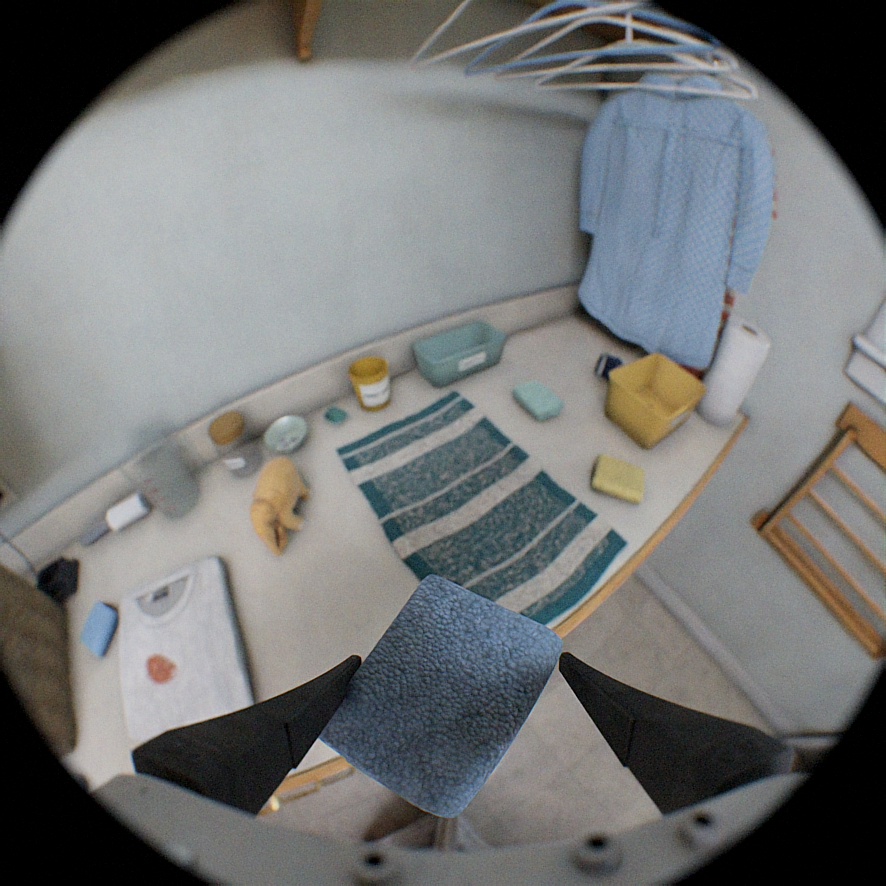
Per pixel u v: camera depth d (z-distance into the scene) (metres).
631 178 0.527
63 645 0.319
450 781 0.086
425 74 0.379
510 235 0.735
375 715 0.106
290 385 0.663
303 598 0.458
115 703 0.290
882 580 0.368
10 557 0.370
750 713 0.779
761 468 0.692
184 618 0.390
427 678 0.117
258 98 0.294
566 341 0.900
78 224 0.250
